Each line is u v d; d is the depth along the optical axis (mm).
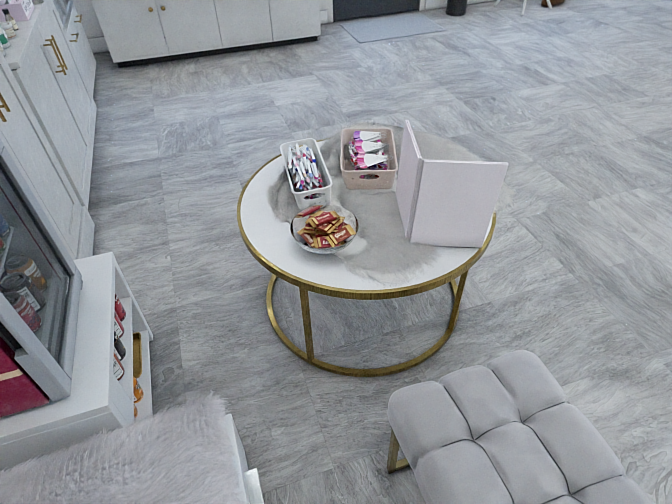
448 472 964
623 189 2432
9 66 1770
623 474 985
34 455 1130
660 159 2633
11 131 1635
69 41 2793
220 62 3851
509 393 1101
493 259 2069
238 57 3925
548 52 3851
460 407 1080
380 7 4615
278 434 1497
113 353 1236
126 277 2034
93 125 2850
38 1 2325
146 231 2263
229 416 1254
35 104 1900
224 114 3161
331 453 1448
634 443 1455
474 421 1055
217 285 1987
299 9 3905
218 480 988
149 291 1970
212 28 3782
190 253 2140
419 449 1020
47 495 945
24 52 1870
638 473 1390
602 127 2916
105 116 3170
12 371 982
